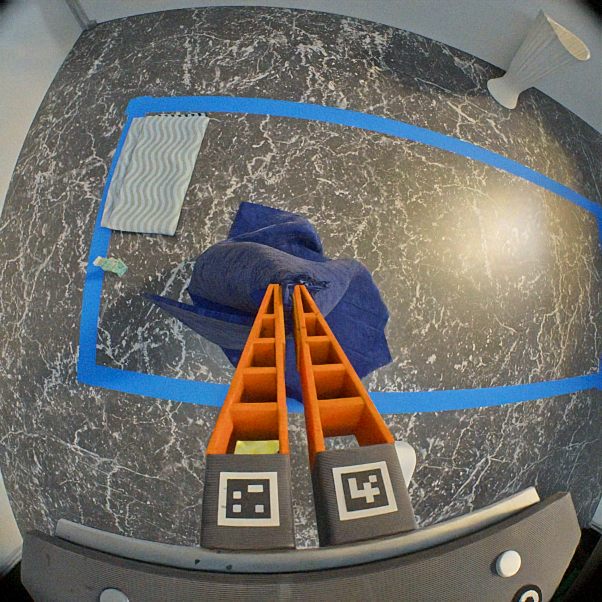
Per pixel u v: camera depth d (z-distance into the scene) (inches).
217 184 16.39
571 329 17.87
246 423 3.00
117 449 14.85
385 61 18.02
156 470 14.97
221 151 16.54
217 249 11.11
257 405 2.90
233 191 16.43
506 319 17.30
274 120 16.93
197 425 15.41
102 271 15.52
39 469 14.03
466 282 17.19
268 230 14.76
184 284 15.89
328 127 17.16
